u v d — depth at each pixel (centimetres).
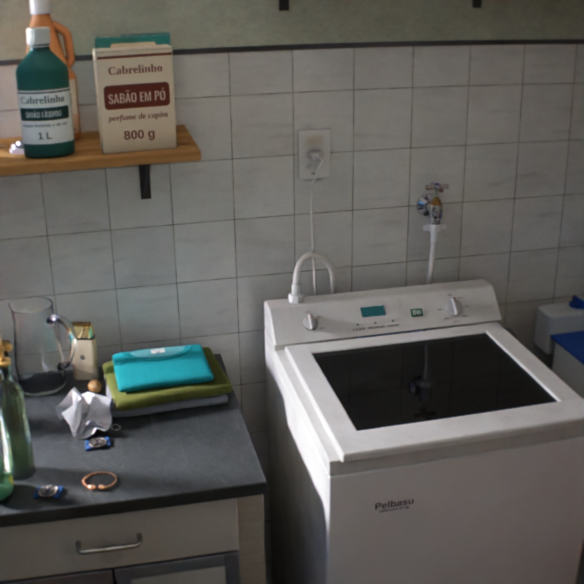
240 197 203.7
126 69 161.2
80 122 188.8
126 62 160.7
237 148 199.2
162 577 169.2
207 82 192.0
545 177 220.0
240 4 187.2
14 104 184.0
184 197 200.6
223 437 178.7
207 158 198.4
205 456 171.9
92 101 187.7
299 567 195.1
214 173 200.1
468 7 198.9
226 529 167.7
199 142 196.6
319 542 170.8
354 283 218.7
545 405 169.1
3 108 183.8
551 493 171.9
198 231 204.4
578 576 215.5
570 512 175.2
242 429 181.6
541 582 181.0
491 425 162.5
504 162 215.8
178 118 193.5
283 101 197.5
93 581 165.3
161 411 188.1
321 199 208.4
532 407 168.6
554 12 204.1
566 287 234.0
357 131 204.2
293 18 191.0
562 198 223.4
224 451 173.6
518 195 220.1
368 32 195.9
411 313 207.1
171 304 209.6
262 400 225.1
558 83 211.2
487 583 177.2
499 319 210.5
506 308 231.9
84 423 180.8
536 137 215.3
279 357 197.1
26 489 160.9
